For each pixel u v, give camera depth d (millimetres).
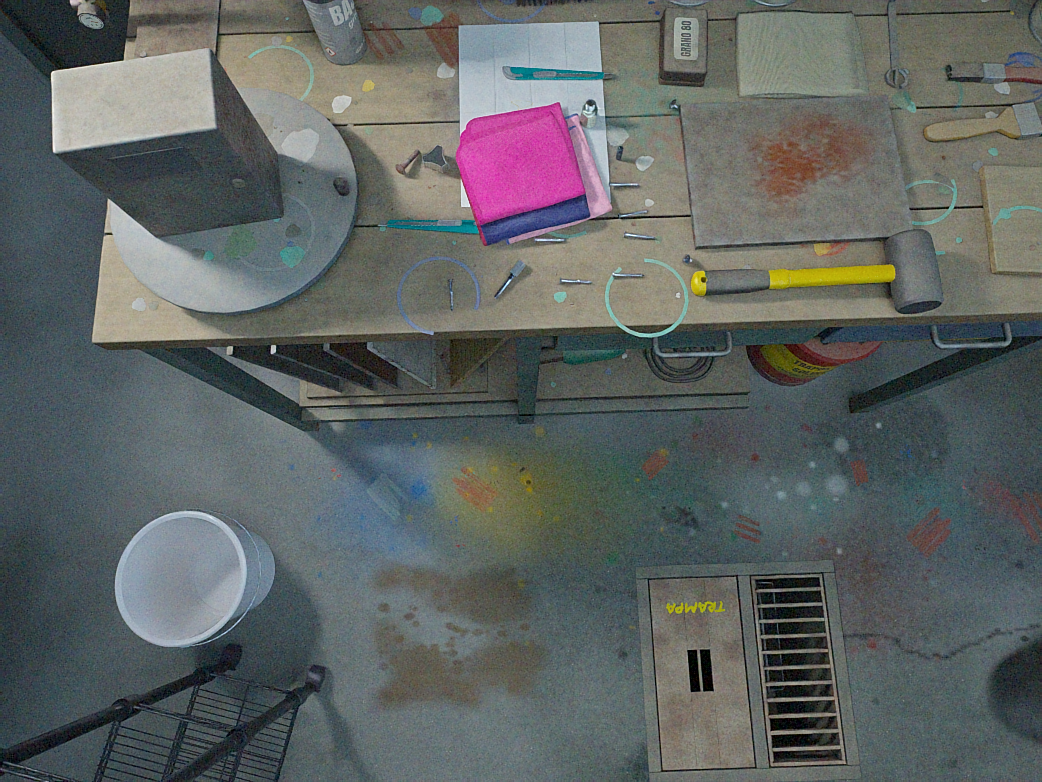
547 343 1094
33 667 1638
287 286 867
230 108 743
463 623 1659
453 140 969
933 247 877
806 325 931
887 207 931
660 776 1583
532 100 980
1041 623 1656
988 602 1667
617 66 995
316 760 1591
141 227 885
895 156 948
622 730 1604
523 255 929
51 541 1704
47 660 1642
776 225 925
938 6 1017
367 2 1021
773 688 1902
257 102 926
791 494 1727
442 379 1601
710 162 947
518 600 1669
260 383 1376
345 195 894
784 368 1672
